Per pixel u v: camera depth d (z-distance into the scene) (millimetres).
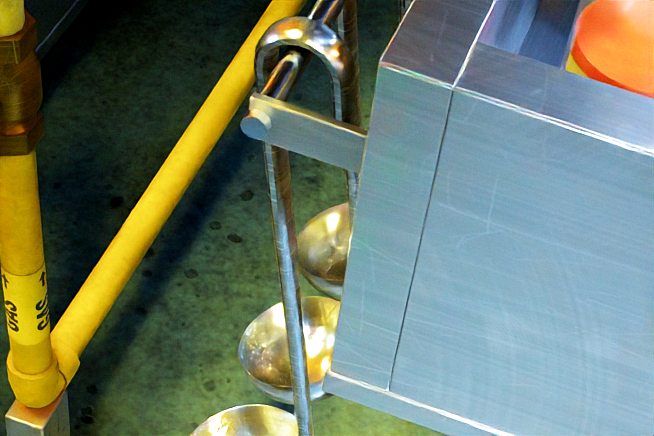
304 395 662
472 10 458
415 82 437
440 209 473
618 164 436
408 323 519
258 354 792
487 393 534
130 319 1454
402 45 442
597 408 521
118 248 1110
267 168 557
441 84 435
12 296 932
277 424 745
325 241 851
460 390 538
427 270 496
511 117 436
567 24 616
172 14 1757
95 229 1522
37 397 1013
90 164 1580
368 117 1695
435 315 511
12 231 885
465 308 504
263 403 1414
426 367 534
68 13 1475
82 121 1619
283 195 568
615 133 431
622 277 470
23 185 857
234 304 1487
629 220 451
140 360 1424
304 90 1708
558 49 604
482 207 466
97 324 1075
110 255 1105
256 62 519
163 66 1697
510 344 510
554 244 468
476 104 436
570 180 446
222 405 1405
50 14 1433
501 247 477
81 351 1059
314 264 843
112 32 1720
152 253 1513
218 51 1728
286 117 486
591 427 530
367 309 520
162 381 1413
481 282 492
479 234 476
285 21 510
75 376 1401
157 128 1631
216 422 743
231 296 1493
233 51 1732
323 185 1614
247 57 1270
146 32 1729
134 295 1475
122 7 1751
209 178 1594
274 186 563
